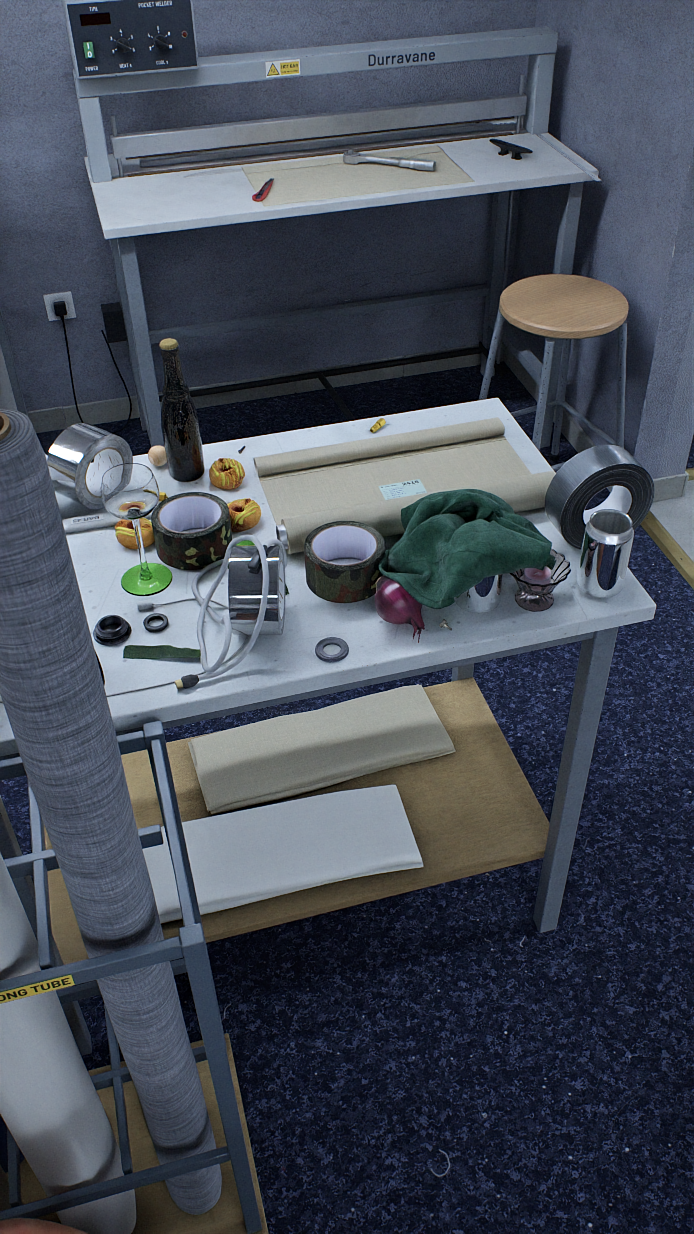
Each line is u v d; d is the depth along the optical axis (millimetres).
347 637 1424
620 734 2428
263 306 3400
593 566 1438
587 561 1443
